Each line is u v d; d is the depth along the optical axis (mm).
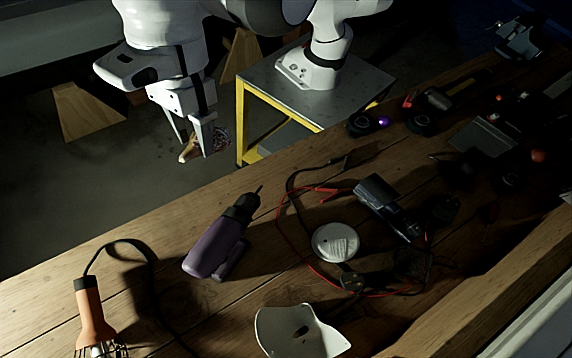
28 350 659
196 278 761
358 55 2473
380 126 1019
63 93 1494
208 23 1638
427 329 675
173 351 687
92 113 1773
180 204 840
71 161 1800
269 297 760
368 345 737
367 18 2655
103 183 1762
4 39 1204
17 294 703
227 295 752
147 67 394
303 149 963
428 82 1159
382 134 1024
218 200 858
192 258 568
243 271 781
